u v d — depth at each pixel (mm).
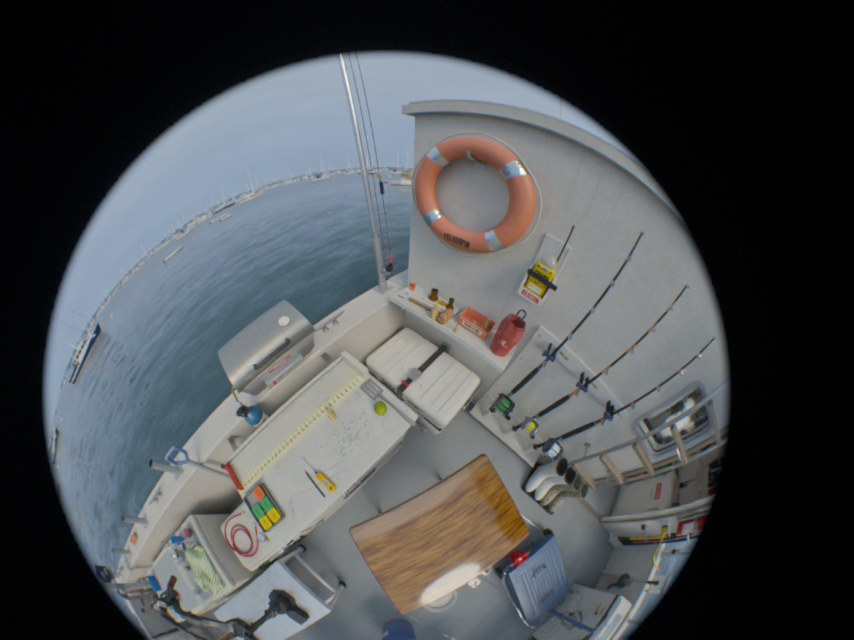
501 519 700
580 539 1040
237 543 845
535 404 1187
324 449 835
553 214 391
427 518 730
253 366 709
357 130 397
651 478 688
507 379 1268
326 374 974
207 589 507
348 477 781
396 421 890
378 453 827
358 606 990
